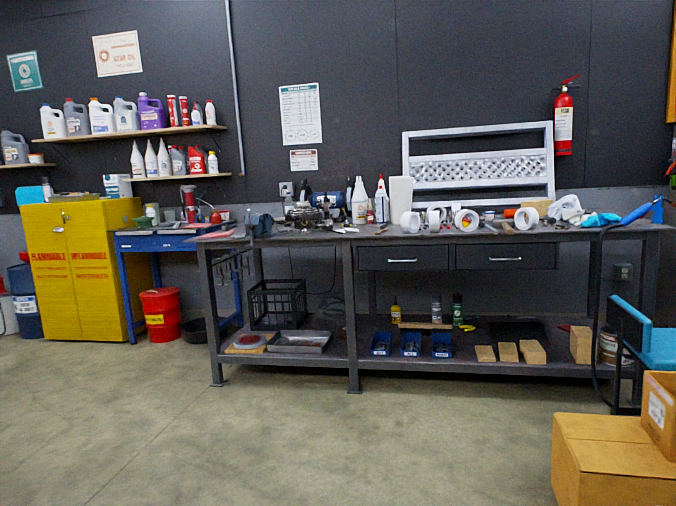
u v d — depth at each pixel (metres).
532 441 2.018
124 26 3.513
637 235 2.084
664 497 1.333
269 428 2.246
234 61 3.382
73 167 3.859
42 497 1.842
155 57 3.508
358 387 2.543
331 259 3.523
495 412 2.269
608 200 3.023
